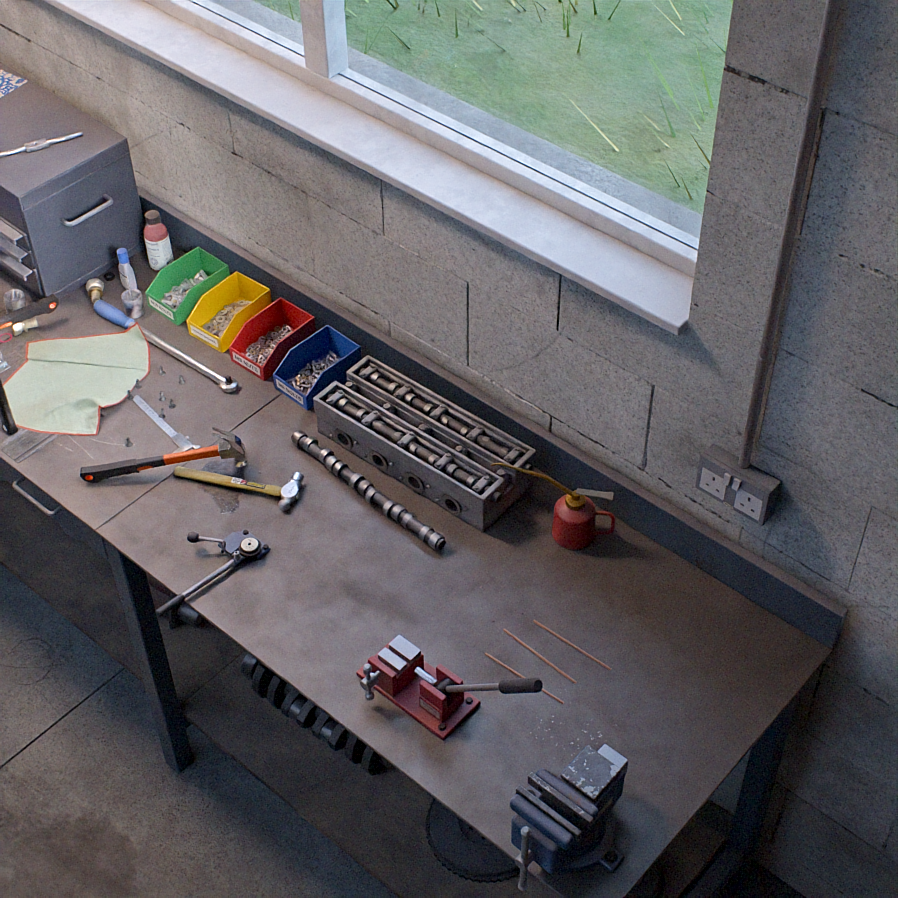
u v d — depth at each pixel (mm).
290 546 2804
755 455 2546
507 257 2707
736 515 2674
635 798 2416
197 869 3310
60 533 3756
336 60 2934
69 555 3704
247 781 3469
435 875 3079
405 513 2823
